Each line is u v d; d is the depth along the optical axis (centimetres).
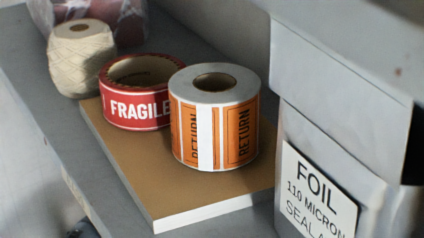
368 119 45.1
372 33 22.6
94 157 73.7
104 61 81.8
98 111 78.5
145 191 66.0
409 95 21.9
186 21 102.9
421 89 21.3
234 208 66.0
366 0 22.4
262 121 76.6
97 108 79.1
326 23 24.6
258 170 68.9
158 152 71.6
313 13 25.2
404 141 42.3
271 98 84.1
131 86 72.7
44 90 86.3
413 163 53.8
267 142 73.1
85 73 81.1
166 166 69.5
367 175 46.9
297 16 26.1
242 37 89.4
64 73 81.2
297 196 56.0
